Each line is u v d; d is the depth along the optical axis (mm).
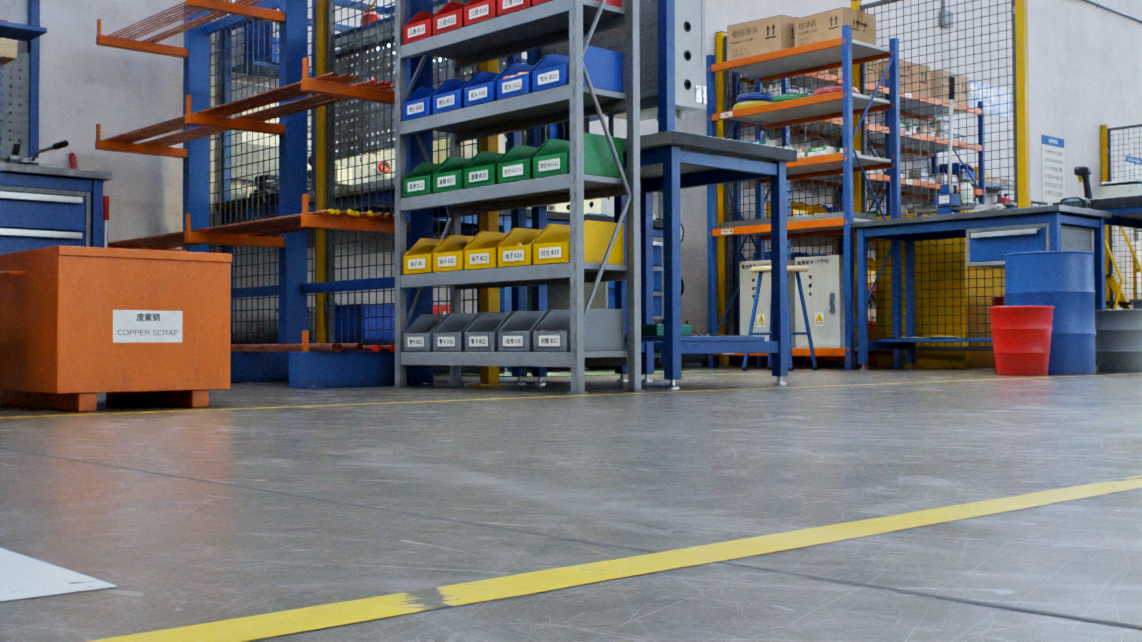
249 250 6346
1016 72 7068
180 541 915
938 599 696
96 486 1279
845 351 7195
